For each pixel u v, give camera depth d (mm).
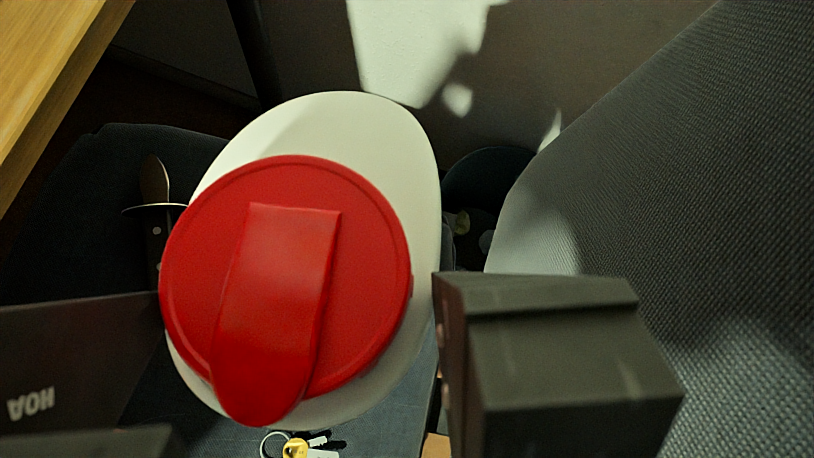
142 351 144
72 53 271
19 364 99
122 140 501
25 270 456
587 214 245
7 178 258
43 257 461
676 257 174
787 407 121
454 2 583
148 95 1025
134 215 465
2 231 915
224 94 1017
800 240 129
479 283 82
